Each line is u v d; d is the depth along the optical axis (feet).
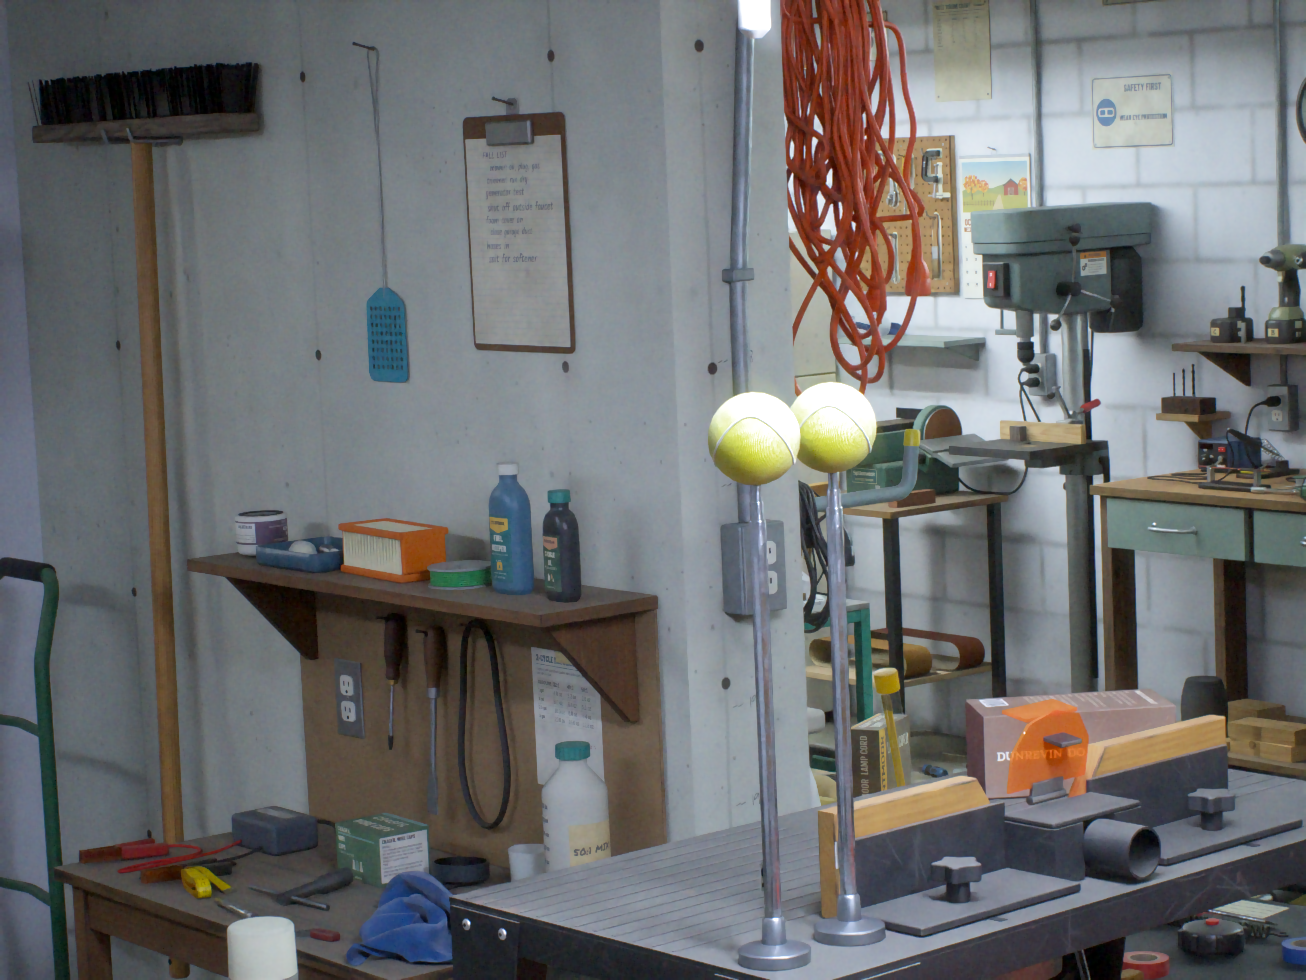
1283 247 25.528
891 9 29.547
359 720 14.801
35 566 16.235
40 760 15.984
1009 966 7.296
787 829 8.421
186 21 15.471
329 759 15.083
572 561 12.781
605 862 8.128
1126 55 27.244
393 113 14.099
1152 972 12.351
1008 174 28.518
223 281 15.457
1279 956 12.607
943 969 7.143
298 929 13.052
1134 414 27.626
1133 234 27.339
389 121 14.132
